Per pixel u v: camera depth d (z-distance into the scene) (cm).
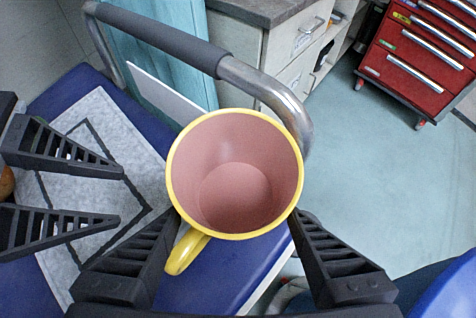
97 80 38.4
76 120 33.2
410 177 116.7
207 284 23.0
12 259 8.3
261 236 25.7
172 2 31.4
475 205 106.5
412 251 95.8
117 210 26.3
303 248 11.5
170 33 21.2
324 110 138.7
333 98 144.3
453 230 99.7
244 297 22.7
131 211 26.3
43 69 48.3
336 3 110.6
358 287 7.6
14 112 11.0
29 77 45.9
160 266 10.5
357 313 5.9
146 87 37.1
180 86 47.8
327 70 142.4
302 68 80.5
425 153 125.2
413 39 93.2
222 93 74.0
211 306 21.8
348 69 160.7
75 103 35.1
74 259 22.9
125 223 25.6
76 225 10.4
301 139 19.4
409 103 124.1
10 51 37.7
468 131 137.1
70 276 21.9
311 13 56.7
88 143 31.0
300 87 95.0
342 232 102.2
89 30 35.0
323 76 139.1
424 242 97.7
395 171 118.5
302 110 18.2
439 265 23.2
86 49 56.4
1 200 23.4
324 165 119.8
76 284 7.2
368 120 136.3
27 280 21.1
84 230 10.5
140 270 9.0
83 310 5.7
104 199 26.9
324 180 115.6
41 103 36.0
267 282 30.5
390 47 107.9
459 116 144.3
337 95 145.9
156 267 9.9
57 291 20.7
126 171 28.9
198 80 48.1
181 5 32.4
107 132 32.0
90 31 35.3
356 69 136.6
